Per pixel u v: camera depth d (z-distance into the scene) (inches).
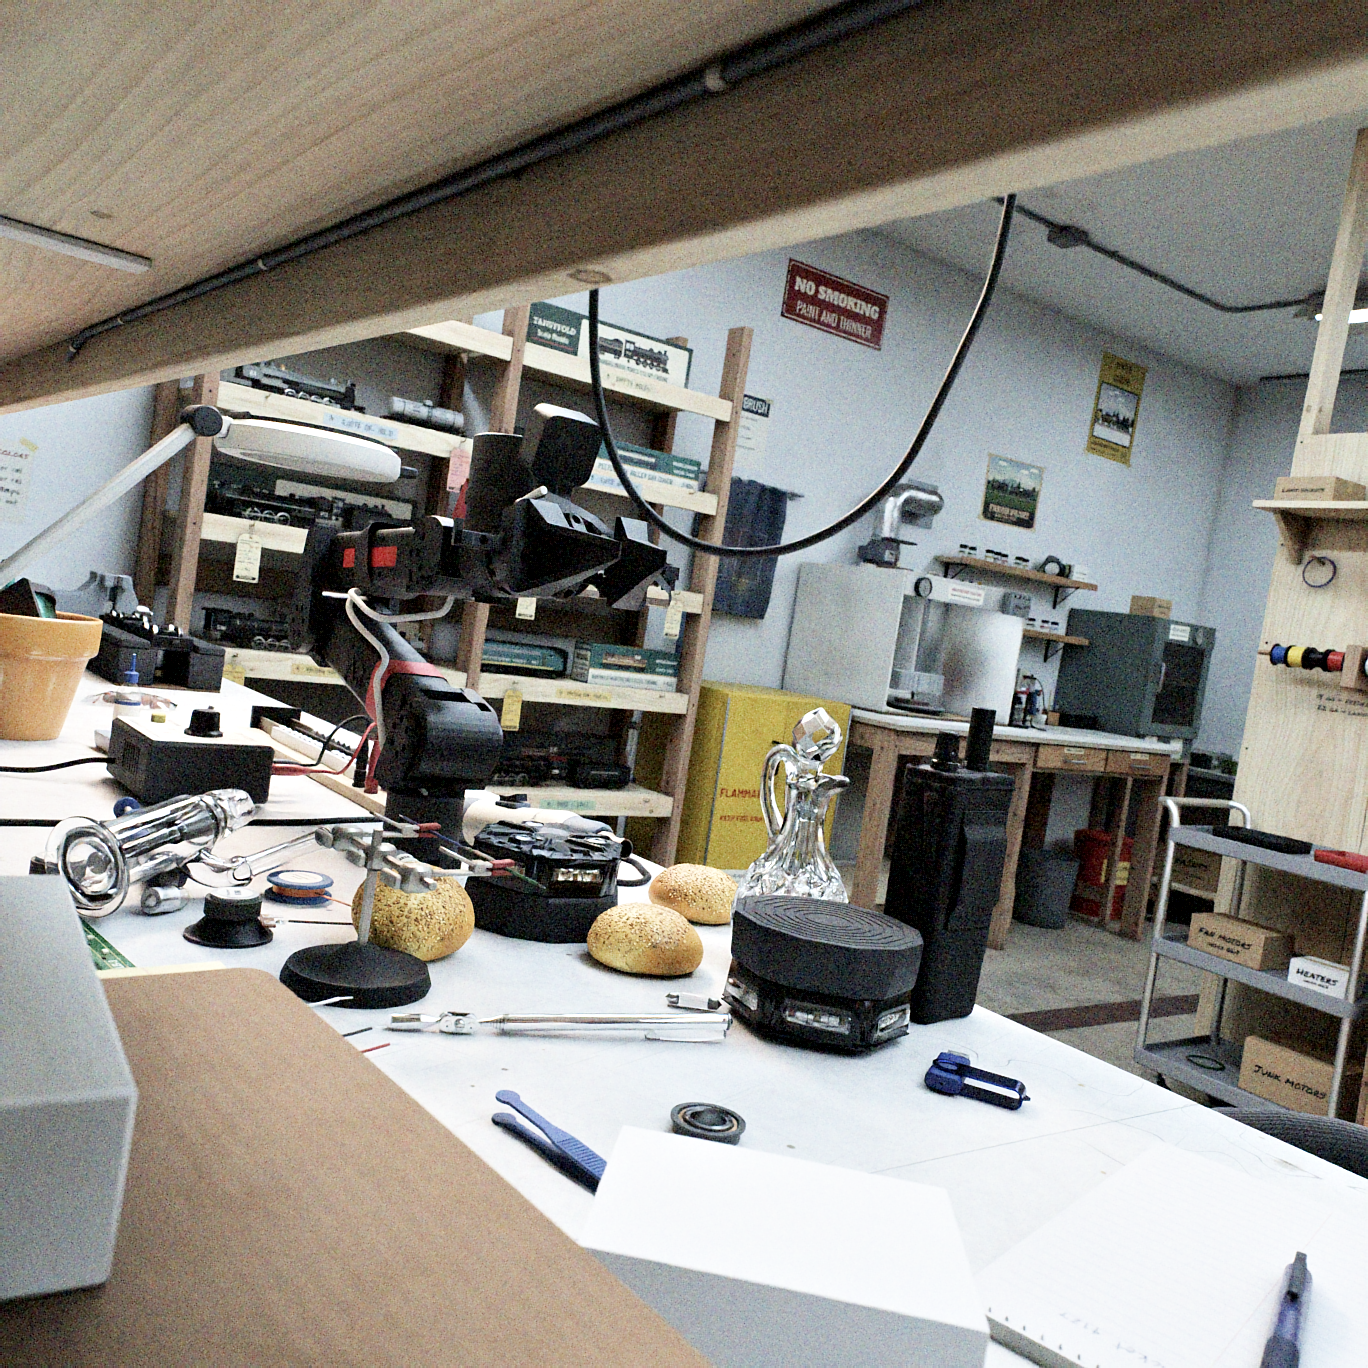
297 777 50.84
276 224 22.63
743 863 169.29
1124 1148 24.30
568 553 30.91
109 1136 9.87
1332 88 8.49
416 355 152.06
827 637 186.68
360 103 16.12
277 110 16.86
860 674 180.54
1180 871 241.62
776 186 12.63
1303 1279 18.69
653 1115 22.31
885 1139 22.85
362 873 36.59
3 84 17.68
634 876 41.52
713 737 165.61
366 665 41.04
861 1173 16.36
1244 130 9.26
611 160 15.21
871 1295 13.12
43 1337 9.33
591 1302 10.71
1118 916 233.13
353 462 34.80
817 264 188.18
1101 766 202.61
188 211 22.72
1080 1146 24.03
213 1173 11.96
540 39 13.46
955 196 11.32
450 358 152.86
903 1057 27.48
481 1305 10.43
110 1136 9.87
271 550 144.64
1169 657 238.97
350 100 16.07
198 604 140.60
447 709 37.17
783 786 171.50
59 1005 11.42
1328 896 134.15
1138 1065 130.92
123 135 19.01
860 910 30.18
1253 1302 18.55
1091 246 185.51
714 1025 26.35
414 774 36.89
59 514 131.19
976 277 209.19
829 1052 27.05
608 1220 13.86
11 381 49.07
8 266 30.51
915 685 187.86
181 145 19.02
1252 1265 19.72
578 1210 18.52
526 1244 11.47
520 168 17.07
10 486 128.21
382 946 28.51
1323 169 150.68
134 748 42.49
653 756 176.03
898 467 17.90
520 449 33.60
